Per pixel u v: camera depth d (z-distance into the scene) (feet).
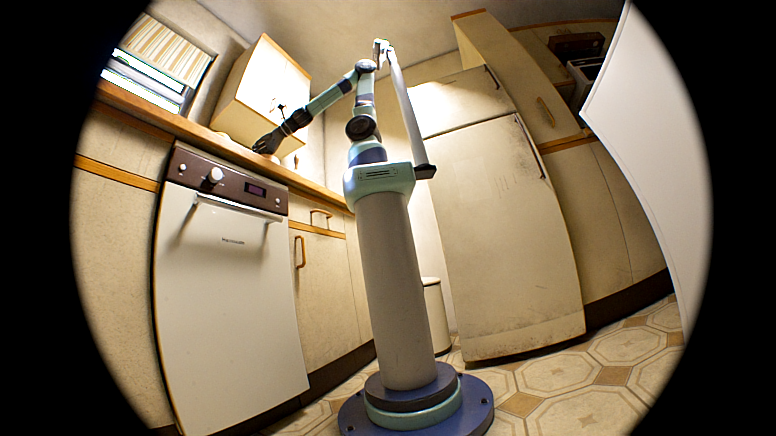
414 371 1.599
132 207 0.883
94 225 0.569
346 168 6.586
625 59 0.678
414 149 2.489
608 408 0.725
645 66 0.551
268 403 1.371
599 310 2.128
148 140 1.024
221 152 1.731
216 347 1.205
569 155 2.579
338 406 1.960
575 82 3.344
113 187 0.735
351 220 3.984
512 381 1.812
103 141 0.628
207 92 3.138
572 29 3.446
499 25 3.452
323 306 2.667
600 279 2.095
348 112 7.133
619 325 1.774
